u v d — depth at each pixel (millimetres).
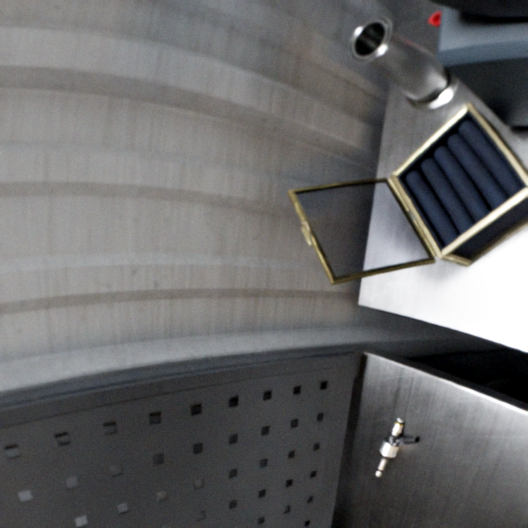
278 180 331
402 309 402
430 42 273
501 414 350
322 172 365
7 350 237
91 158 214
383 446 443
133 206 259
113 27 169
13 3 110
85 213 236
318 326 461
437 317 374
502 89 193
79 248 245
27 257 220
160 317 321
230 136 282
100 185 229
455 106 287
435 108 300
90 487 275
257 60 256
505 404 345
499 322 329
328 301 454
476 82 193
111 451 277
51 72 155
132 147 234
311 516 505
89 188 226
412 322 593
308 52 276
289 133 312
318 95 313
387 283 407
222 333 374
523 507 354
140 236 275
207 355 352
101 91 192
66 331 266
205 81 226
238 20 219
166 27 193
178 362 332
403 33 287
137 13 172
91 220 242
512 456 352
